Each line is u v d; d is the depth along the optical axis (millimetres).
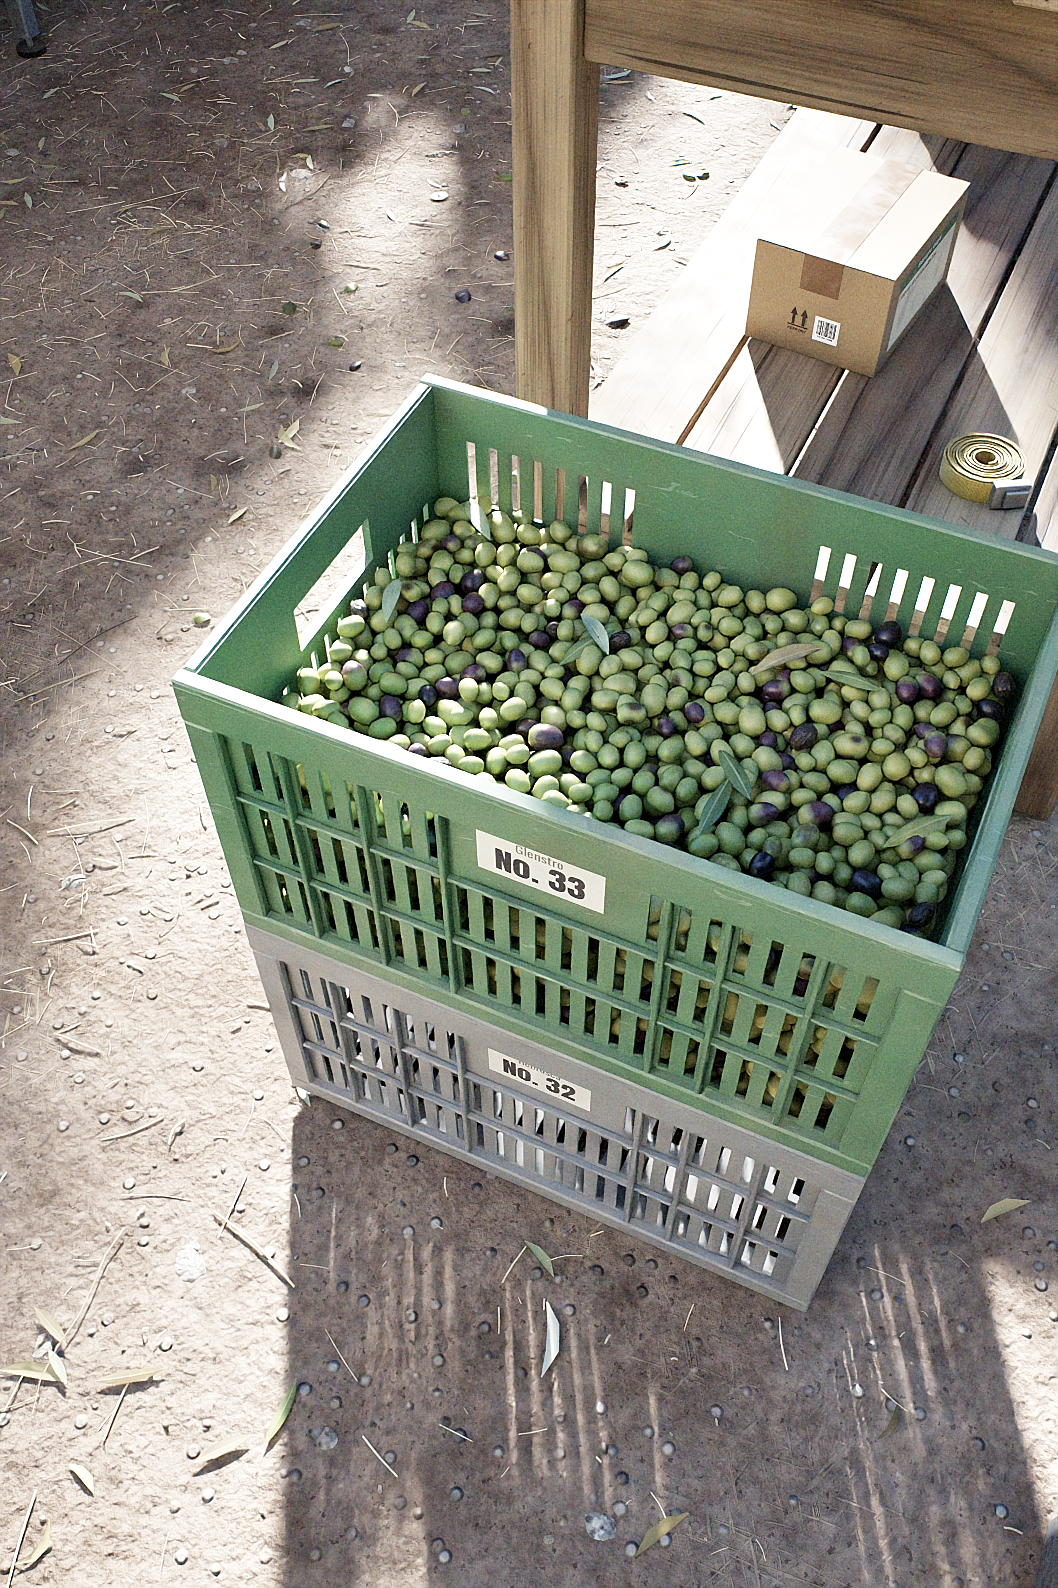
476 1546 1144
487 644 1068
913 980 814
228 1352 1237
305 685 1044
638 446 1070
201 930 1502
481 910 987
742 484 1055
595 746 1002
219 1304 1262
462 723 1020
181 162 2466
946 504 1550
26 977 1468
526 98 1215
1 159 2477
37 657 1748
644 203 2379
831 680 1067
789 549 1081
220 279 2244
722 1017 954
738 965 916
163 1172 1338
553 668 1044
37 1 2851
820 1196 1066
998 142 1090
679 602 1085
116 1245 1296
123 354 2126
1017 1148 1351
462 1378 1223
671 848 839
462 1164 1342
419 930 1070
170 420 2029
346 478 1045
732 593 1091
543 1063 1102
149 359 2118
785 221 1660
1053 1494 1166
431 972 1091
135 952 1486
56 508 1914
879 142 2025
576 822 851
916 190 1701
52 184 2424
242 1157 1347
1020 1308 1258
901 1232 1301
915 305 1718
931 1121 1368
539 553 1125
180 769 1637
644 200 2385
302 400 2057
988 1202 1318
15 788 1621
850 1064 927
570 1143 1215
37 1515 1159
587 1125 1164
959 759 1010
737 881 824
